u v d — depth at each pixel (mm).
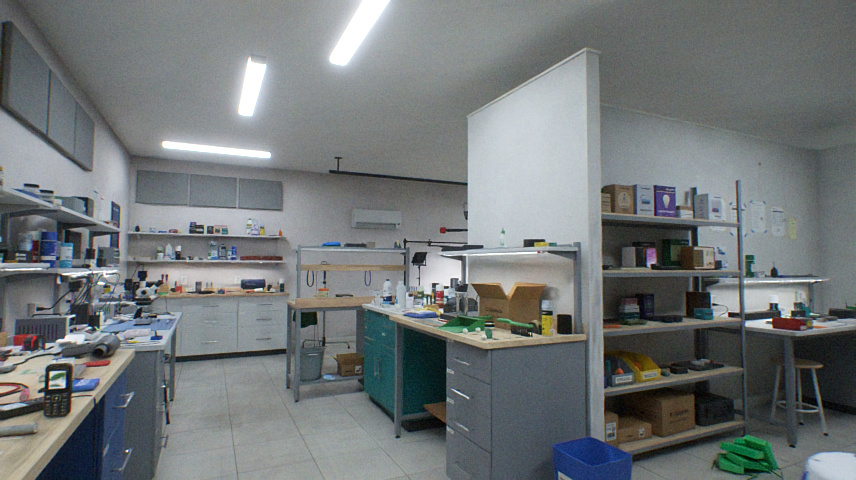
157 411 2577
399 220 7570
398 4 2538
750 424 3605
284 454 2997
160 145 5593
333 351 6547
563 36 2885
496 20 2700
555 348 2375
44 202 2199
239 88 3764
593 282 2498
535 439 2293
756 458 2719
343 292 7307
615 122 3472
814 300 4593
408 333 3429
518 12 2613
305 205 7106
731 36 2876
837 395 3937
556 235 2727
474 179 3597
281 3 2534
